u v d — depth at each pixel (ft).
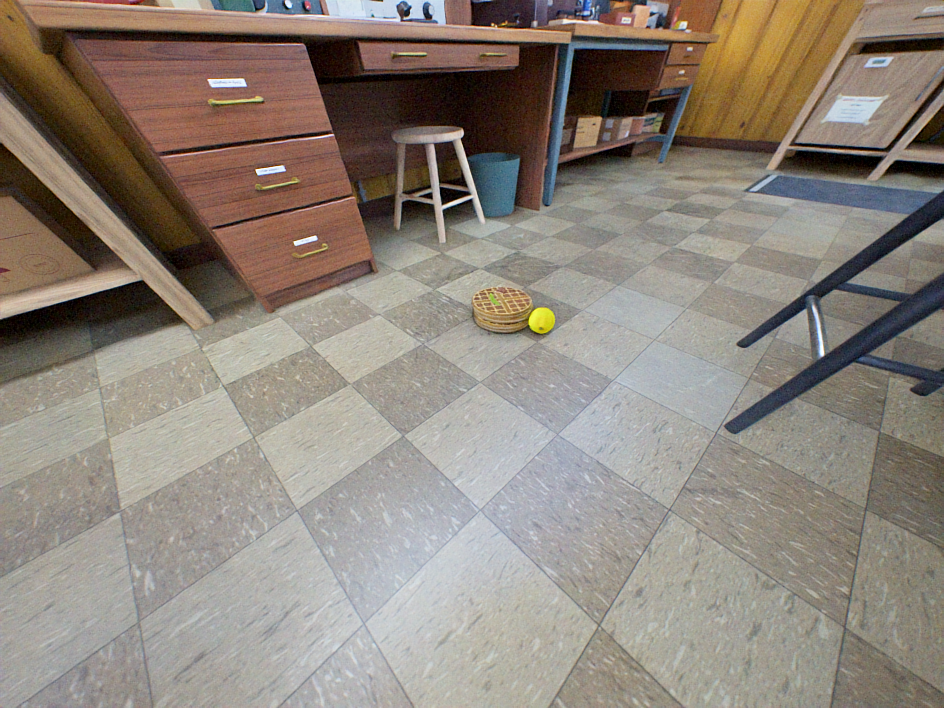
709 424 2.197
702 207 5.558
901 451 2.000
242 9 2.234
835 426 2.152
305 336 3.110
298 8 3.113
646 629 1.406
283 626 1.454
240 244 2.862
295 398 2.503
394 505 1.850
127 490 1.973
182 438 2.252
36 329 3.356
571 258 4.213
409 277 3.960
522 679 1.302
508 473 1.975
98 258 3.085
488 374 2.633
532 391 2.477
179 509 1.873
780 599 1.469
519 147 5.228
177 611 1.508
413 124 5.218
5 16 2.670
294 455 2.120
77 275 2.807
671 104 9.376
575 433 2.177
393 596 1.525
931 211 1.608
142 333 3.238
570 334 2.998
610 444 2.105
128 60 1.949
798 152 8.297
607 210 5.602
